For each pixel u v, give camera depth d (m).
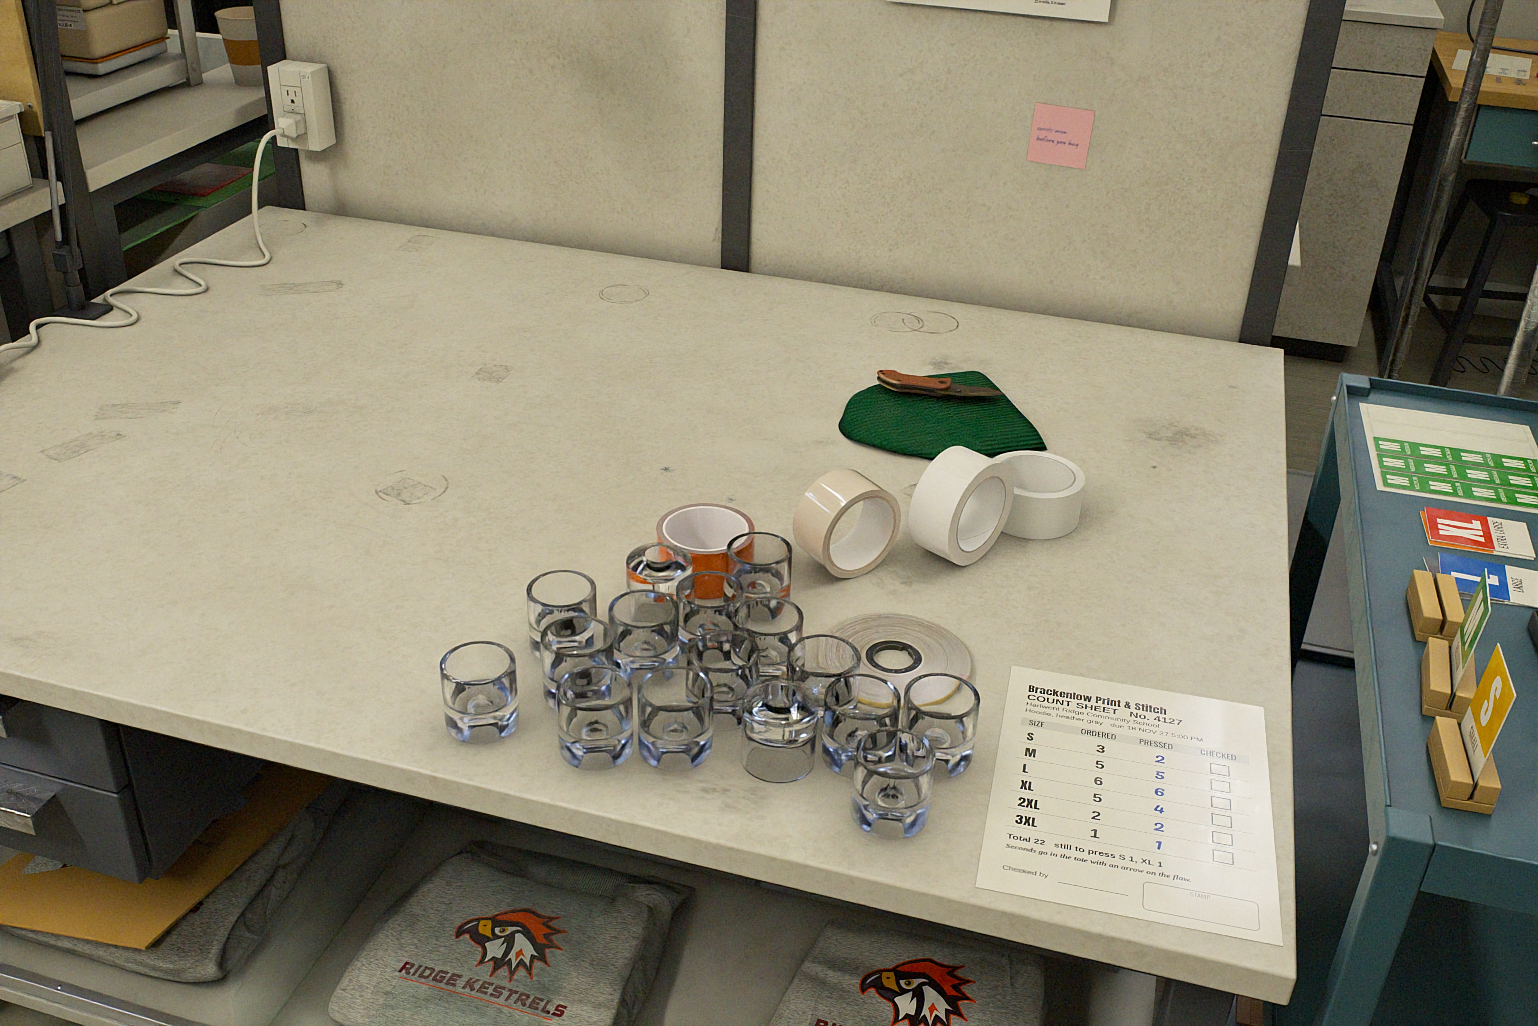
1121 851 1.093
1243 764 1.184
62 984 1.624
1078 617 1.361
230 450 1.585
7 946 1.693
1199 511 1.539
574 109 2.062
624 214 2.119
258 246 2.116
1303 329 3.676
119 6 2.189
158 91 2.302
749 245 2.085
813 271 2.076
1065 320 1.973
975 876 1.067
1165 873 1.074
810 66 1.935
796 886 1.088
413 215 2.222
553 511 1.496
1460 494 1.337
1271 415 1.743
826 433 1.665
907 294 2.051
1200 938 1.021
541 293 1.995
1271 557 1.463
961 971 1.597
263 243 2.104
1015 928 1.045
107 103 2.156
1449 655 1.088
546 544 1.441
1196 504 1.551
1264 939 1.021
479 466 1.572
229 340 1.831
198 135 2.163
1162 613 1.371
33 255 1.929
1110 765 1.178
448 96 2.109
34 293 1.943
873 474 1.585
